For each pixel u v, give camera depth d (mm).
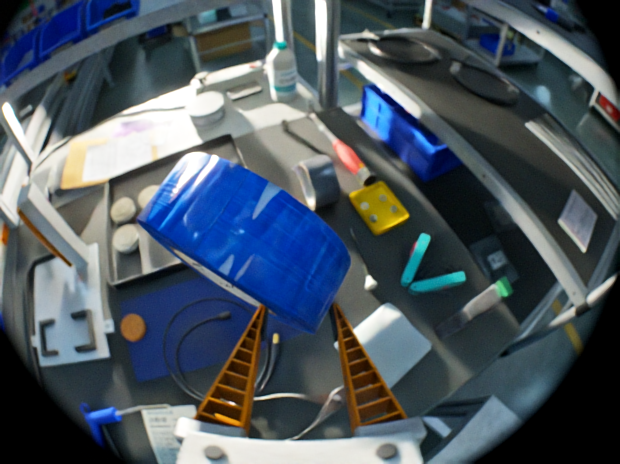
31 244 533
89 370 355
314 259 150
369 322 426
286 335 428
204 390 364
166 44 3309
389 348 398
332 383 373
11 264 484
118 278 490
